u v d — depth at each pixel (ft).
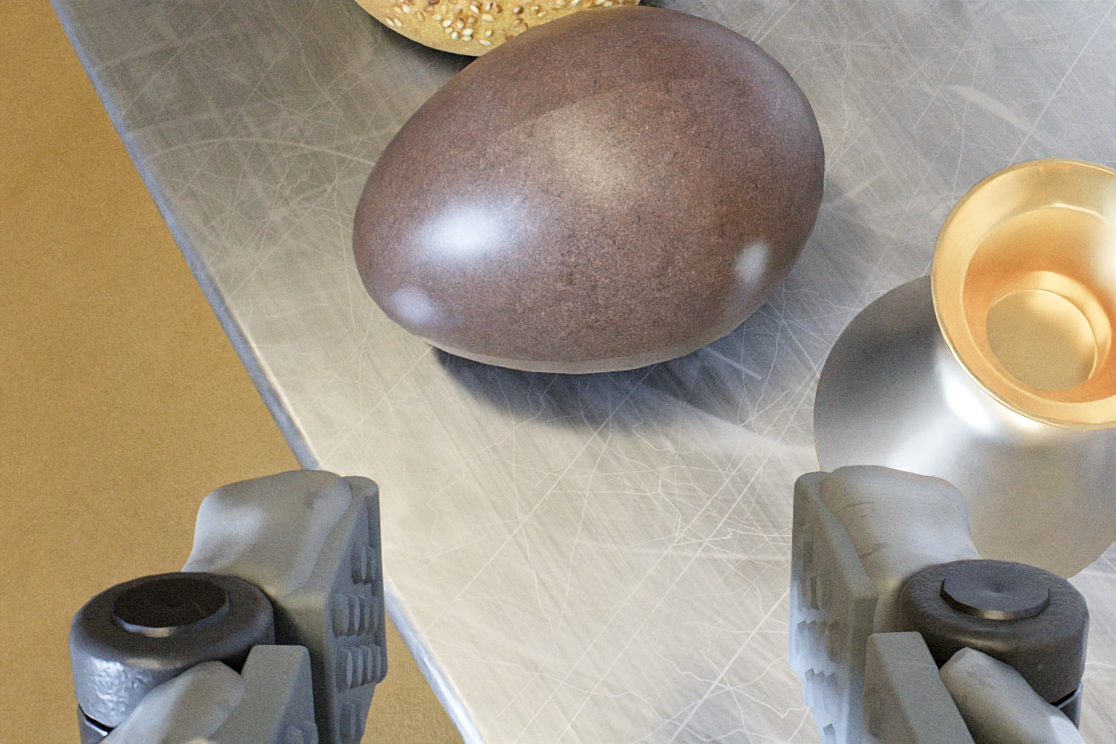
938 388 0.827
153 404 3.449
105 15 0.969
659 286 0.791
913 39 1.056
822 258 0.977
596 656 0.853
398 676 3.291
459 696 0.832
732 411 0.926
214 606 0.316
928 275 0.977
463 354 0.830
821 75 1.033
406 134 0.812
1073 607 0.346
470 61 0.996
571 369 0.835
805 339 0.952
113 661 0.297
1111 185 0.793
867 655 0.336
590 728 0.836
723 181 0.792
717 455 0.913
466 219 0.776
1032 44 1.069
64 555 3.273
